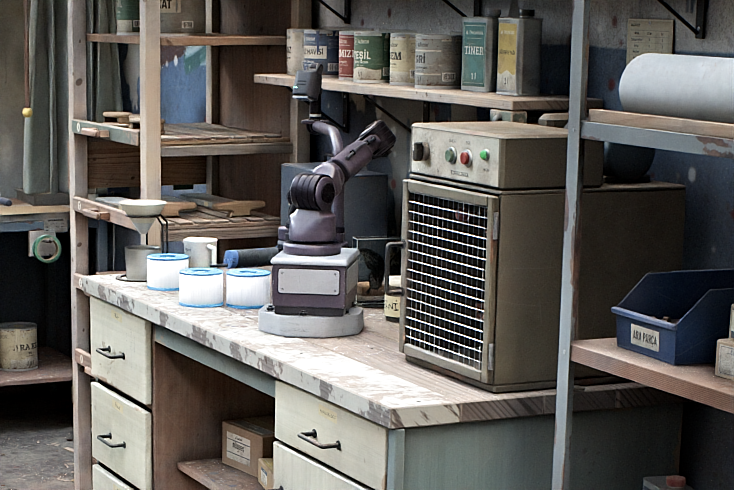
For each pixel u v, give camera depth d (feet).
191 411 15.565
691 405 12.432
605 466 12.070
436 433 11.525
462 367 11.890
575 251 10.840
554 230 11.539
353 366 12.541
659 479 11.047
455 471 11.645
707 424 12.287
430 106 15.325
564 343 10.906
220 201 18.350
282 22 17.447
